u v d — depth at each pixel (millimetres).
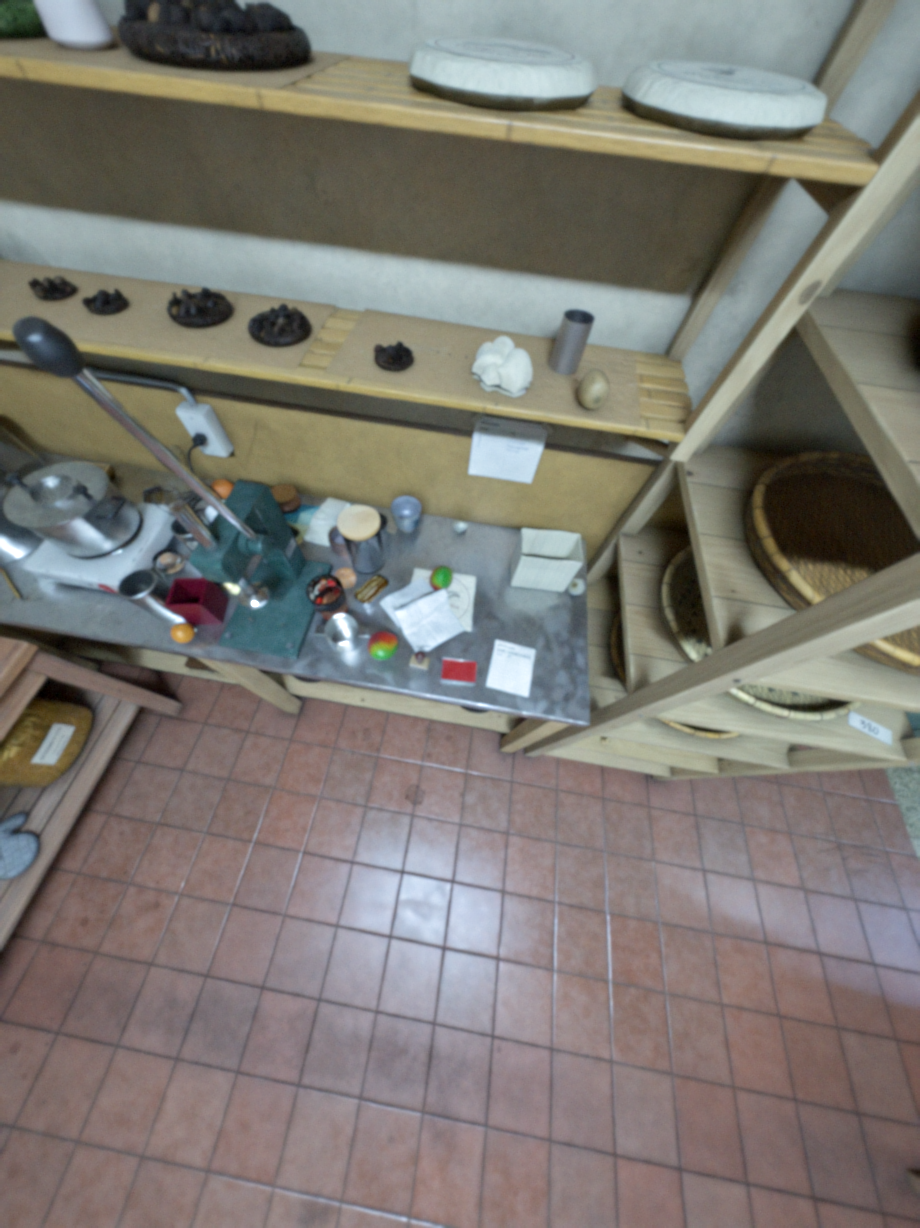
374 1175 1021
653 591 888
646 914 1330
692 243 515
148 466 1123
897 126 289
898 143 286
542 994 1214
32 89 491
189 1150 1025
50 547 895
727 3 365
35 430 1066
